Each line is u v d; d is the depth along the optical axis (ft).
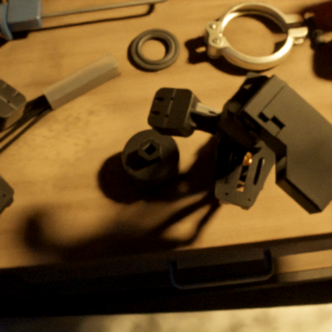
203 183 2.307
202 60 2.542
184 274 4.437
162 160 2.227
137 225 2.249
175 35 2.603
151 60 2.525
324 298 5.006
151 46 2.585
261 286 4.426
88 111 2.465
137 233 2.236
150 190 2.299
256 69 2.476
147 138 2.268
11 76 2.559
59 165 2.369
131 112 2.453
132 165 2.224
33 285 4.454
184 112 1.810
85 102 2.484
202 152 2.362
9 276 4.491
